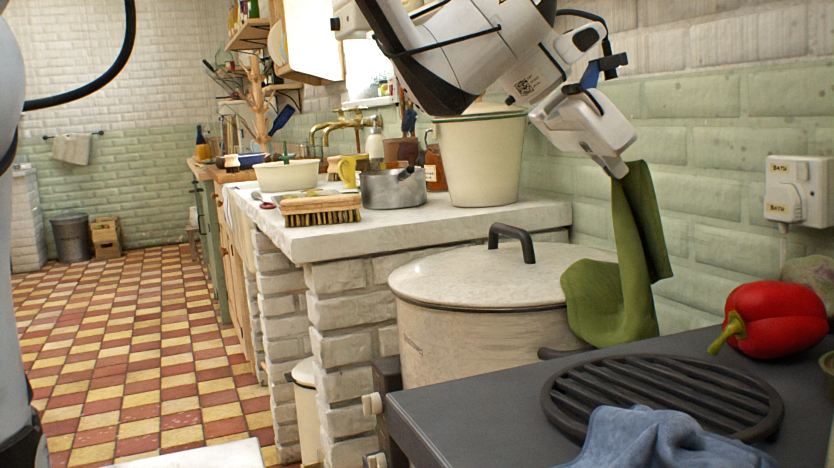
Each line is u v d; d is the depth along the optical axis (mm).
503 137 1431
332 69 3056
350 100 3073
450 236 1377
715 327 749
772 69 943
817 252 908
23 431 397
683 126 1120
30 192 6097
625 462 426
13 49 319
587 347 843
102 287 5231
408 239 1350
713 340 712
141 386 3143
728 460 416
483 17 716
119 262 6189
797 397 568
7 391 388
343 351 1342
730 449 457
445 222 1370
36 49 6317
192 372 3276
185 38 6714
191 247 5942
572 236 1478
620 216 867
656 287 1232
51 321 4374
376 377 1081
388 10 684
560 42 817
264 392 2967
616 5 1239
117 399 3010
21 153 6380
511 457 510
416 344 961
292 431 2312
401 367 1035
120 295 4930
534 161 1592
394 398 631
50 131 6436
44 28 6317
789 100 921
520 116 1445
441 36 728
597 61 848
